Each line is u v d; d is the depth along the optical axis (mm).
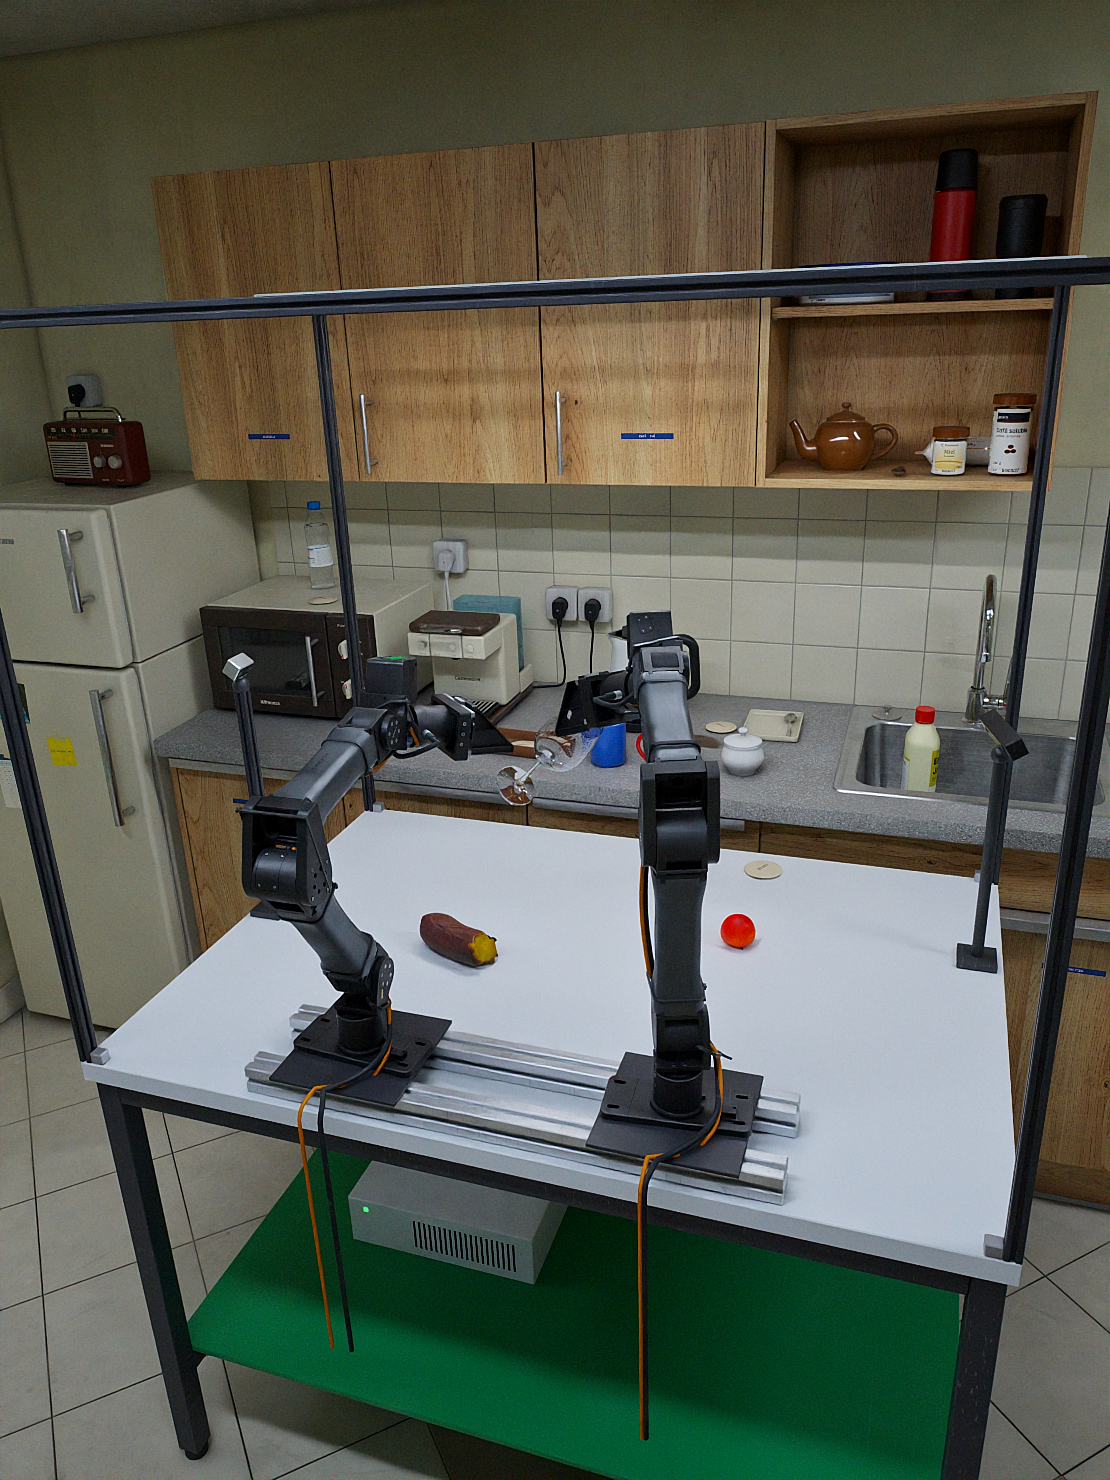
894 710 2593
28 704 2700
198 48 2634
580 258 2209
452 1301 1923
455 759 1568
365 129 2574
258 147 2672
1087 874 2050
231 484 2902
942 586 2507
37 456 3096
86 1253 2350
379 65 2513
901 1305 1881
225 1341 1865
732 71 2289
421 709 1559
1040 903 2099
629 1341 1836
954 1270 1245
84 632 2563
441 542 2831
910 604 2544
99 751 2679
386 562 2948
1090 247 2194
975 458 2271
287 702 2709
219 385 2571
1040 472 1734
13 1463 1920
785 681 2705
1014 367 2283
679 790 1269
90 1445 1946
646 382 2252
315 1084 1475
